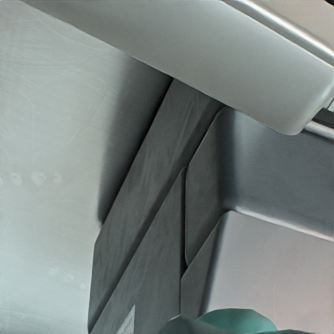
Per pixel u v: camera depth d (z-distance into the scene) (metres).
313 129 0.382
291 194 0.342
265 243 0.330
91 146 0.522
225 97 0.251
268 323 0.130
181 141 0.410
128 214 0.490
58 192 0.557
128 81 0.479
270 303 0.330
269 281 0.330
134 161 0.508
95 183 0.548
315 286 0.337
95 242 0.572
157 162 0.449
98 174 0.542
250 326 0.127
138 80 0.478
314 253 0.337
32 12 0.443
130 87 0.483
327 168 0.362
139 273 0.431
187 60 0.241
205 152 0.366
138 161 0.497
